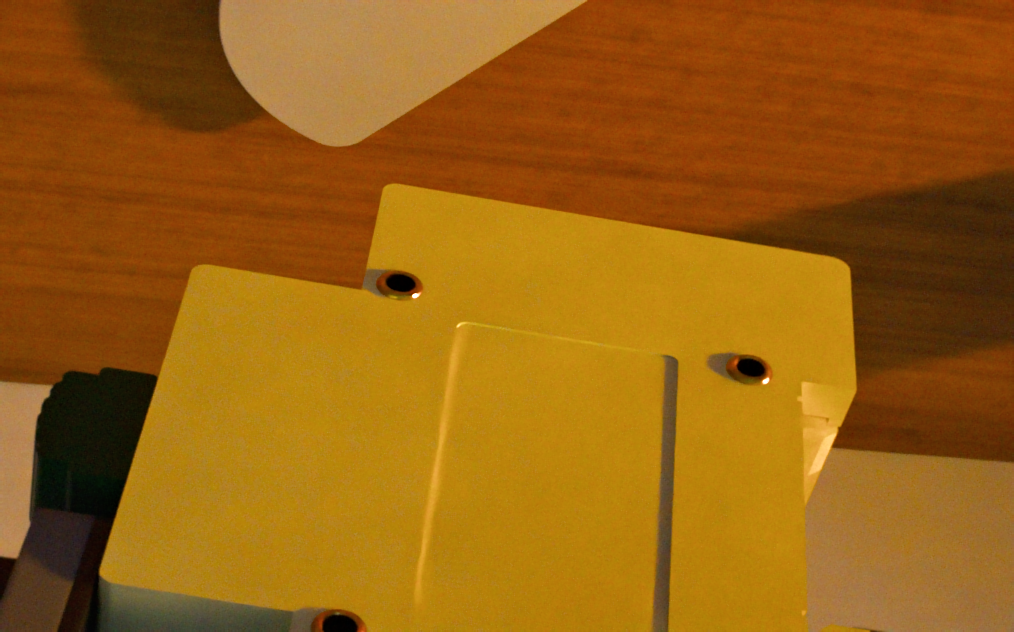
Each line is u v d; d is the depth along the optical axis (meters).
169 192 0.398
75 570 0.192
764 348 0.228
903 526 0.493
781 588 0.202
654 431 0.216
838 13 0.363
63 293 0.425
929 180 0.406
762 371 0.225
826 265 0.240
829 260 0.241
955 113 0.389
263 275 0.224
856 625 0.475
